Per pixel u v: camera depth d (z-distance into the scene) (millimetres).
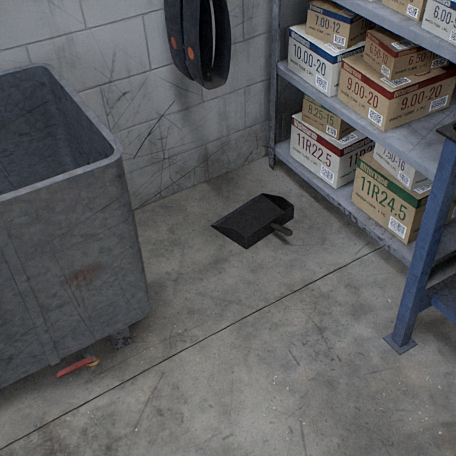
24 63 1908
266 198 2549
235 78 2396
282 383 1892
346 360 1947
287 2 2318
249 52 2358
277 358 1959
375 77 1952
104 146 1579
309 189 2589
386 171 2119
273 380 1900
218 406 1842
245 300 2142
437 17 1622
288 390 1873
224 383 1898
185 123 2393
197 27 1846
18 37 1853
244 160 2709
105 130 1552
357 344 1991
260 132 2657
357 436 1761
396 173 2077
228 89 2410
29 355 1715
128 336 1991
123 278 1733
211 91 2369
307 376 1907
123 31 2020
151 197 2533
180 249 2345
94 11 1929
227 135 2558
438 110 2064
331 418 1802
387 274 2213
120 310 1812
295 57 2254
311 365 1936
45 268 1551
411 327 1916
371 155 2191
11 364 1697
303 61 2217
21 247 1470
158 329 2062
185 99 2323
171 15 1965
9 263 1472
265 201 2535
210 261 2291
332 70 2085
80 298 1687
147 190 2497
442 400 1839
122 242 1644
